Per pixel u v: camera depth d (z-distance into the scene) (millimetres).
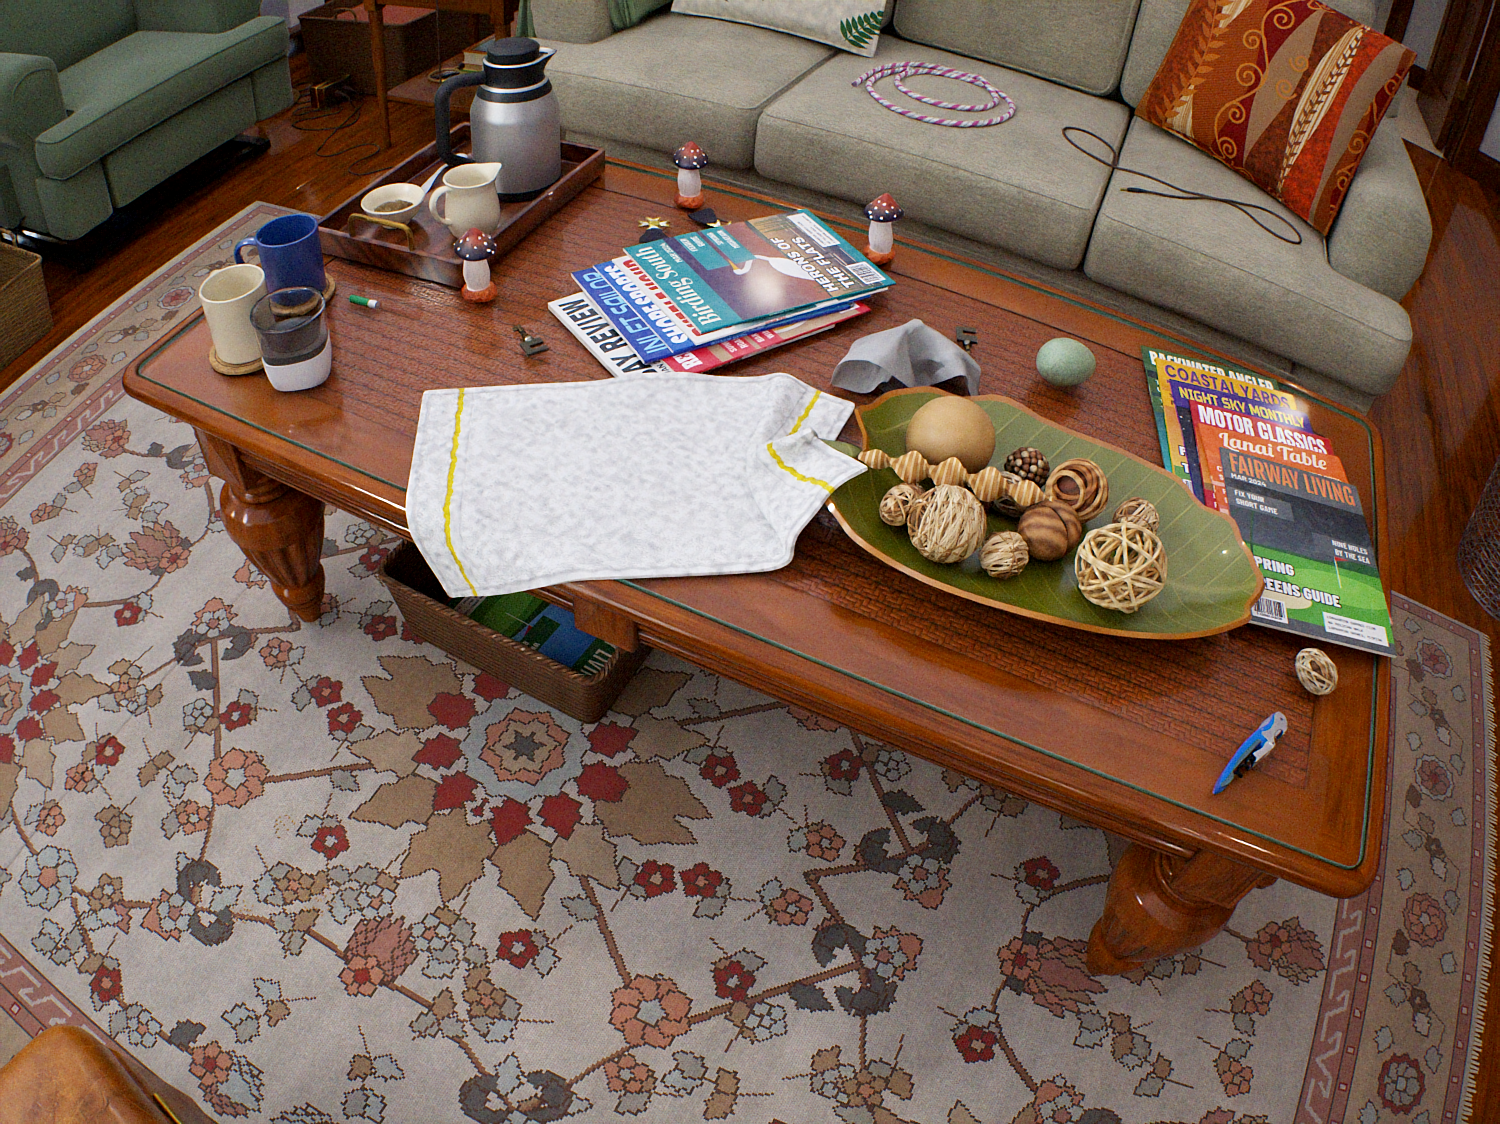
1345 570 994
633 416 1095
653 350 1154
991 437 996
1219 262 1596
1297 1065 1116
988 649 933
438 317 1222
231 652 1476
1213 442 1123
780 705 1487
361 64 2791
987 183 1703
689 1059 1133
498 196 1383
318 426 1076
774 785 1398
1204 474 1088
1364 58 1478
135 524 1636
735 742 1441
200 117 2211
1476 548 1704
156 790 1303
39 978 1082
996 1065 1138
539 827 1331
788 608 948
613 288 1232
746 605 947
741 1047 1147
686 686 1499
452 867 1281
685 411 1105
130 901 1184
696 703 1480
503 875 1280
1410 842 1351
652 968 1211
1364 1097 1072
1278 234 1660
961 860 1333
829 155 1794
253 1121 1014
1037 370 1225
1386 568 1030
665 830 1342
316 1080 1064
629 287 1232
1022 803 1396
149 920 1171
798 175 1853
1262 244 1621
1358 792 834
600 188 1456
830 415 1116
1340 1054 1121
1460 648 1631
